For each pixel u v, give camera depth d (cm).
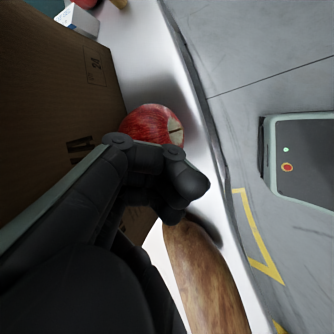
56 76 11.5
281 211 73.0
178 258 11.3
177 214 5.6
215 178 14.6
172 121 13.2
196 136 15.8
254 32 81.3
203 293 10.3
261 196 77.7
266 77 78.8
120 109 19.2
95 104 15.2
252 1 81.2
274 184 55.9
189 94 16.2
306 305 72.8
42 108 9.3
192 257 11.2
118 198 6.2
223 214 13.8
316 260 69.3
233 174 87.6
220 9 91.8
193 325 10.2
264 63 79.2
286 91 73.0
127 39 21.0
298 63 70.0
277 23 74.8
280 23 74.1
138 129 10.6
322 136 49.0
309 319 73.1
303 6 70.2
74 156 10.4
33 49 10.2
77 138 11.5
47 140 8.8
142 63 19.5
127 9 21.4
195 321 10.1
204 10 97.7
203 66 99.3
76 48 15.1
